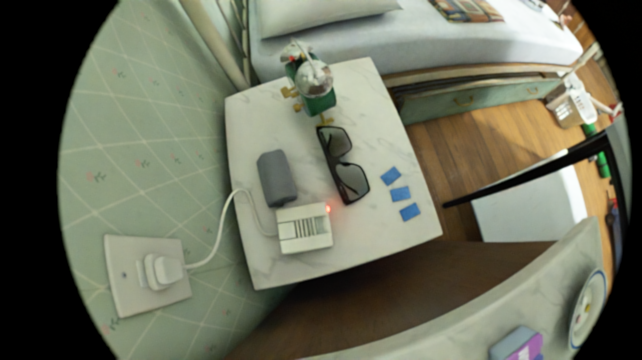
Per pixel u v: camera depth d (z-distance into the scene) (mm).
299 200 376
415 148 1105
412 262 467
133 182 164
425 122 1143
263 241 358
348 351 146
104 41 104
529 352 96
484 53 644
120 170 146
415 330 149
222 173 403
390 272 446
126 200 149
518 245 263
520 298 132
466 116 1158
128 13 133
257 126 412
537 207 794
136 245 144
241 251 388
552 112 1197
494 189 620
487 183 1057
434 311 195
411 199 376
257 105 425
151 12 185
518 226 776
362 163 392
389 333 183
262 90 434
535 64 761
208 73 409
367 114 416
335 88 432
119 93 147
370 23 532
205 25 295
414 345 128
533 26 593
